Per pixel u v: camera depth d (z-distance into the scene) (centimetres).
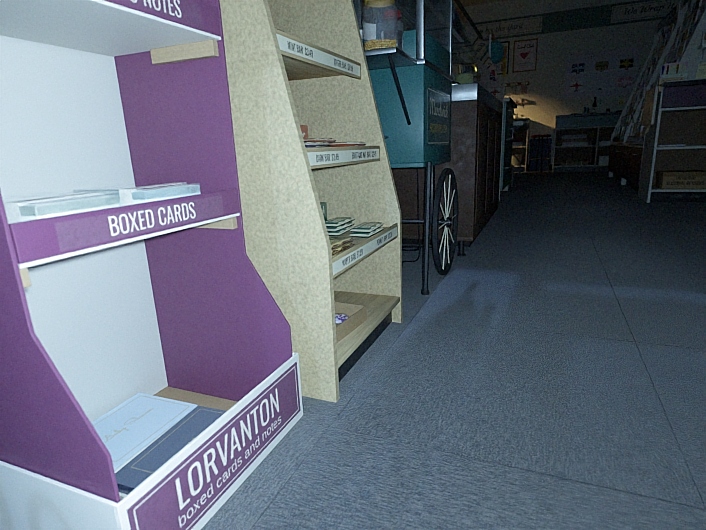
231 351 94.1
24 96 72.9
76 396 84.6
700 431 82.7
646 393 95.6
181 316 97.1
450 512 66.7
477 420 88.6
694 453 77.1
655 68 500.7
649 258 201.0
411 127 153.7
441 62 170.8
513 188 522.5
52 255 52.4
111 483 52.1
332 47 125.2
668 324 130.1
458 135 202.1
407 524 64.9
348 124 129.1
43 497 57.6
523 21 779.8
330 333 92.7
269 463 78.7
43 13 58.9
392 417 90.6
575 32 756.4
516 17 783.3
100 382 89.1
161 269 95.8
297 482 73.9
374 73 153.8
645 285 164.8
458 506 67.8
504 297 158.0
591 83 765.1
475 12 805.4
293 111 83.9
